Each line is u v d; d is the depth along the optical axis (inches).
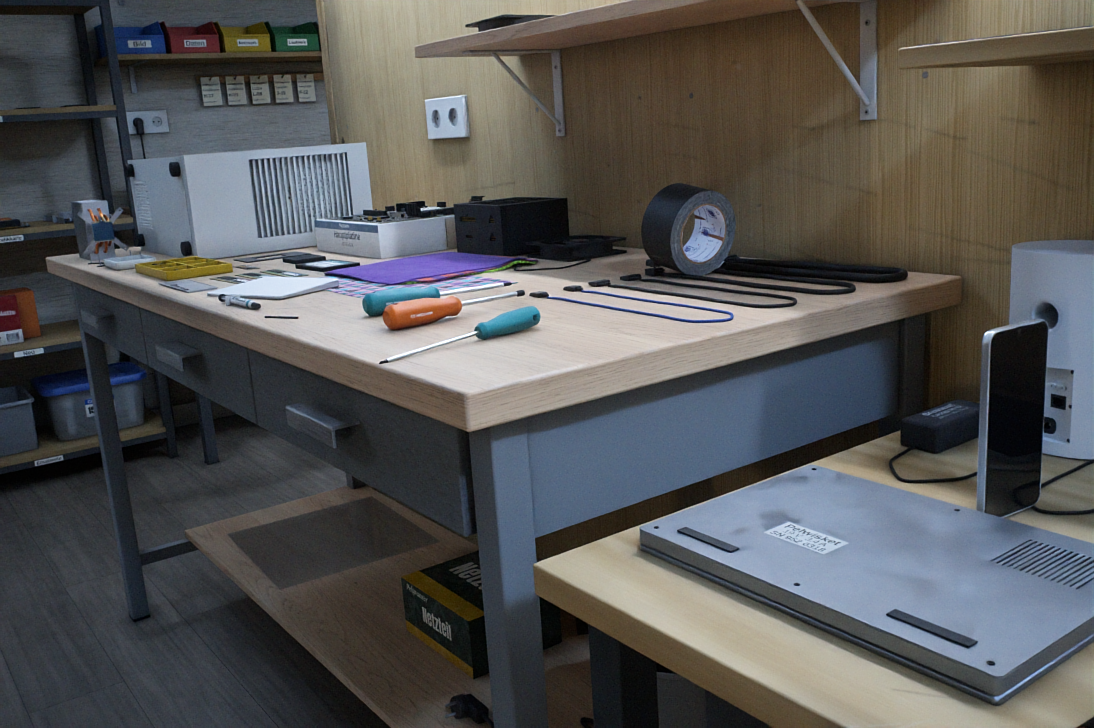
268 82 163.19
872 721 23.06
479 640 67.93
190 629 93.20
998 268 47.17
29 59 142.67
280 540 94.41
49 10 138.32
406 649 72.77
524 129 75.54
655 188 65.17
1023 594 26.85
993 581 27.69
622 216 68.32
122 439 141.62
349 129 99.04
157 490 132.38
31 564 110.64
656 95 63.50
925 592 27.34
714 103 59.67
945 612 26.19
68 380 143.45
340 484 130.08
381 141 94.14
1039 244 40.22
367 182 83.63
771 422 43.92
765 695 24.90
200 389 61.88
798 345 41.97
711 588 30.15
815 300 44.45
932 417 41.14
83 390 140.00
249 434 155.48
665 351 37.54
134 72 151.11
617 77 66.13
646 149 65.17
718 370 41.50
